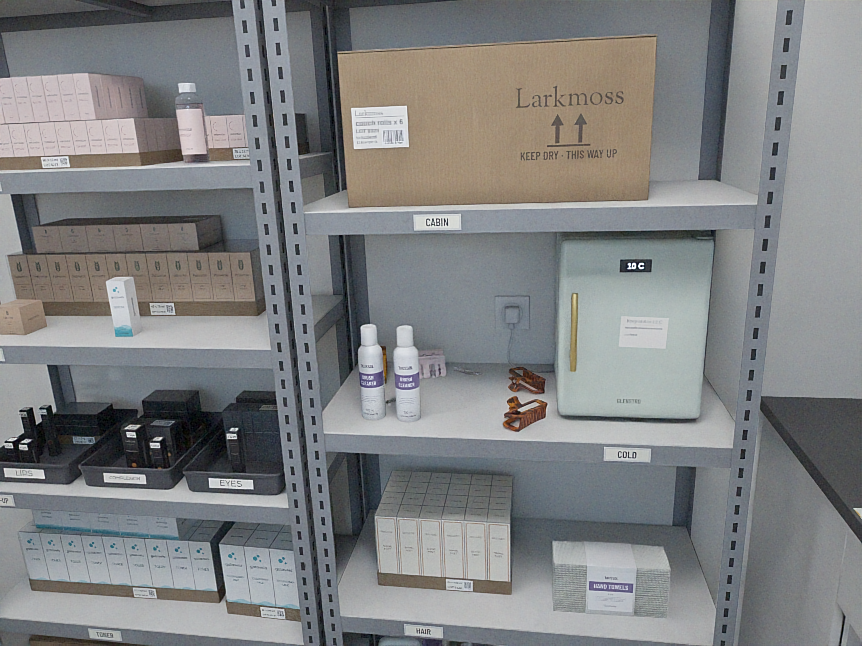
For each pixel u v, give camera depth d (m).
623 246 1.212
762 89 1.407
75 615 1.614
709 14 1.383
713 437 1.245
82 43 1.609
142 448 1.511
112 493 1.476
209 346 1.325
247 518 1.419
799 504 1.384
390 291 1.666
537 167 1.177
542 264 1.586
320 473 1.355
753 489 1.664
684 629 1.375
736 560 1.265
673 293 1.222
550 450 1.263
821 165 1.431
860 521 1.099
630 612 1.413
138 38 1.584
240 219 1.674
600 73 1.122
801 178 1.444
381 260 1.646
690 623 1.390
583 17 1.421
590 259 1.228
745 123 1.431
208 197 1.670
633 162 1.155
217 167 1.207
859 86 1.377
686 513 1.706
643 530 1.705
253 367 1.312
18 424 1.966
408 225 1.182
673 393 1.276
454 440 1.289
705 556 1.738
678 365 1.259
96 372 1.871
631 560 1.405
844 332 1.522
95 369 1.869
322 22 1.470
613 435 1.268
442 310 1.659
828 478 1.229
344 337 1.716
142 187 1.241
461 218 1.163
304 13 1.508
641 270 1.219
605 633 1.373
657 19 1.400
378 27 1.492
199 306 1.534
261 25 1.144
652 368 1.269
